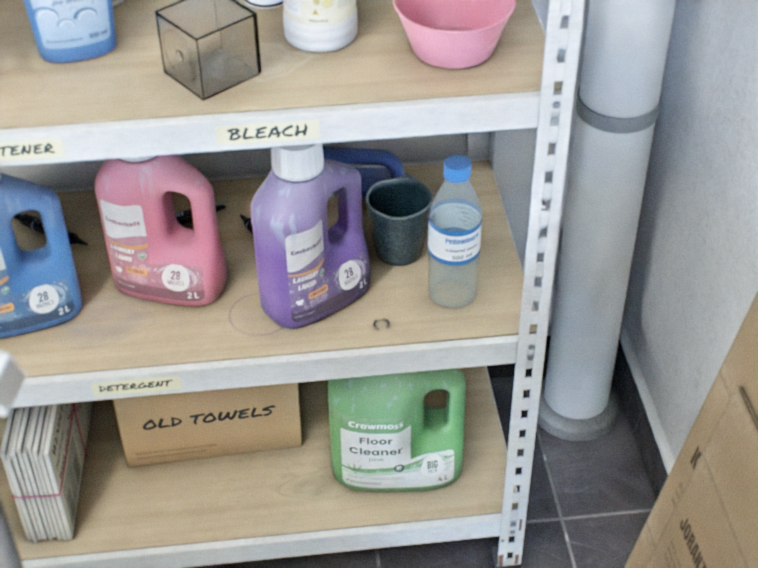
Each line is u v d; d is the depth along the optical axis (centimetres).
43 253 158.7
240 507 186.1
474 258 159.0
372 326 161.4
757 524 146.9
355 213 159.3
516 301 164.7
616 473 206.9
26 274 156.8
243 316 162.9
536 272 151.6
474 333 160.3
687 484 165.6
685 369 185.5
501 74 137.6
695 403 182.2
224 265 164.6
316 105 133.5
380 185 168.4
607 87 168.1
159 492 188.2
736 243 160.6
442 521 184.2
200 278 160.9
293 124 133.2
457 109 134.5
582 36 178.6
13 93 135.4
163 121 131.7
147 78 137.4
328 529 183.1
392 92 135.1
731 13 155.8
